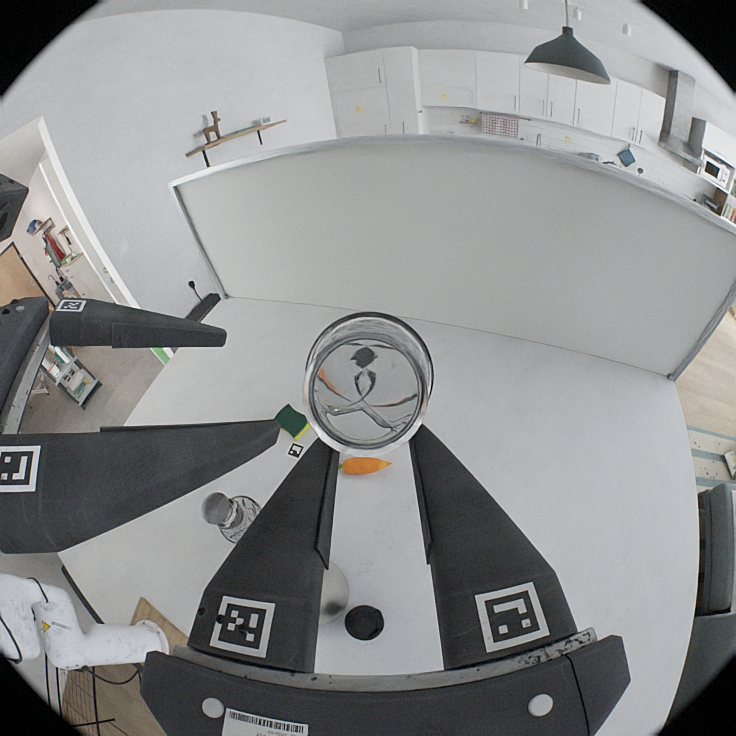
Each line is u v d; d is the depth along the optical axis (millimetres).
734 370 1417
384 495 625
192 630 56
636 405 651
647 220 420
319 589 82
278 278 1024
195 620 60
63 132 512
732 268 332
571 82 1450
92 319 117
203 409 831
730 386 1342
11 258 2438
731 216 1311
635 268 522
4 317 65
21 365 69
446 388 783
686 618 248
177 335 158
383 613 462
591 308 673
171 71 824
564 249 590
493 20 1310
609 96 1348
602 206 462
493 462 637
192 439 94
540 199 524
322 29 1625
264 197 760
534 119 2143
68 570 472
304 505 105
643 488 506
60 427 1956
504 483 602
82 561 503
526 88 1731
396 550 545
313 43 1652
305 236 841
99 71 464
